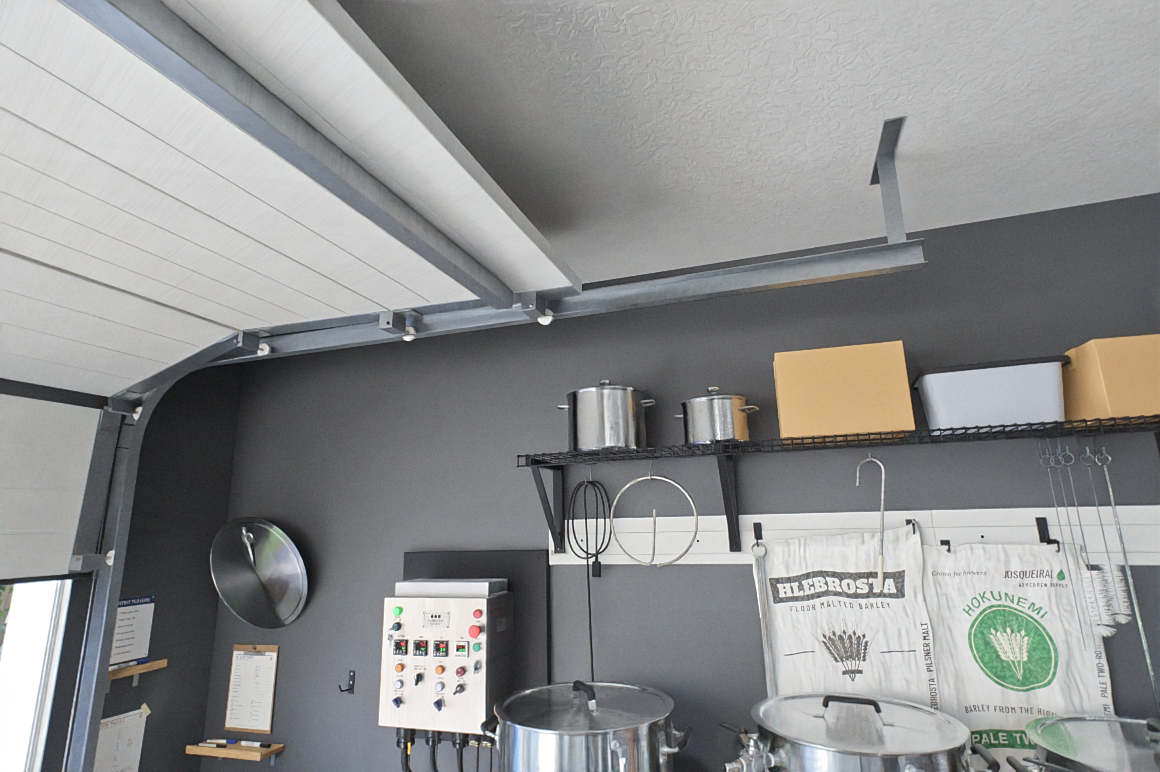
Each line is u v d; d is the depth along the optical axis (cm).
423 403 252.7
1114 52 128.6
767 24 117.9
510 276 161.3
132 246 142.8
